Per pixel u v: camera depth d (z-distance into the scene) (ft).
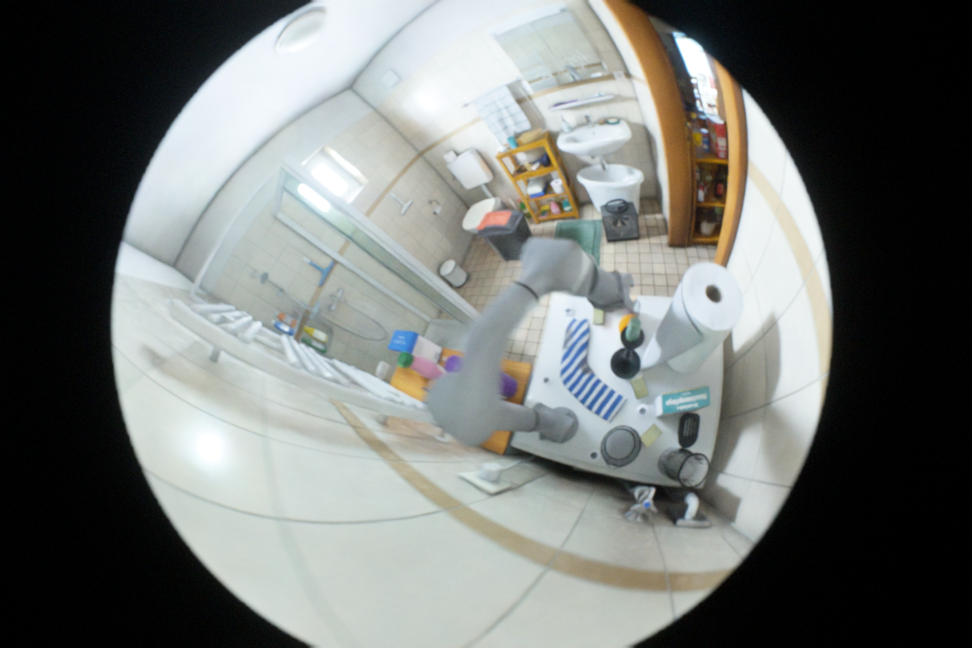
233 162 2.082
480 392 0.684
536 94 3.670
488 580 0.349
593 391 1.809
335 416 1.403
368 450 1.107
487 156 6.254
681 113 1.368
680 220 3.358
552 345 2.298
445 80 3.788
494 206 6.981
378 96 4.423
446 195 7.976
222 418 0.463
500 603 0.250
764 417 0.451
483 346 0.709
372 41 1.963
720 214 2.811
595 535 0.653
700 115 1.560
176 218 1.147
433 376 2.657
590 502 1.132
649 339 1.697
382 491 0.727
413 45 2.599
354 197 5.302
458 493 0.978
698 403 0.978
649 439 1.308
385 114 5.158
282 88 1.508
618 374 1.727
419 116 5.174
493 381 0.713
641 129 3.248
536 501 1.081
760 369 0.626
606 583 0.285
